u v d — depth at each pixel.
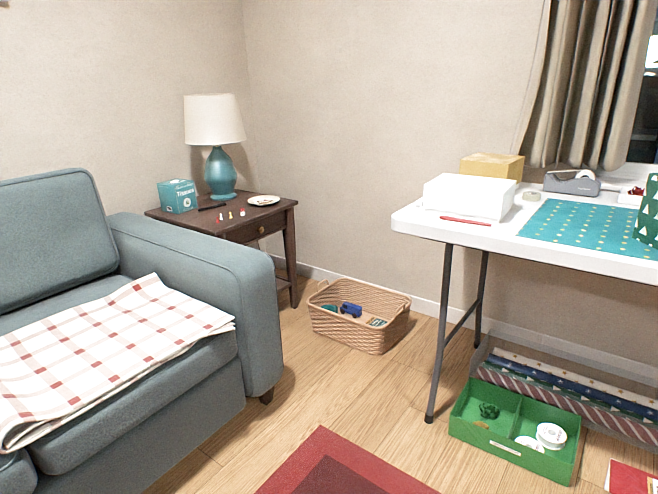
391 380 1.660
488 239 1.067
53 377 1.016
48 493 0.924
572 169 1.512
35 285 1.357
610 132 1.364
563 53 1.319
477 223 1.133
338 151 2.096
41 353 1.108
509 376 1.608
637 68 1.256
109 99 1.728
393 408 1.522
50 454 0.889
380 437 1.404
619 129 1.323
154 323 1.228
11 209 1.290
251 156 2.422
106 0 1.643
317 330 1.958
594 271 0.945
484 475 1.260
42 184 1.365
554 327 1.740
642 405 1.426
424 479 1.255
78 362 1.069
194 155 2.112
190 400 1.201
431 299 2.056
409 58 1.730
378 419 1.476
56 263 1.402
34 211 1.338
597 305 1.612
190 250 1.374
